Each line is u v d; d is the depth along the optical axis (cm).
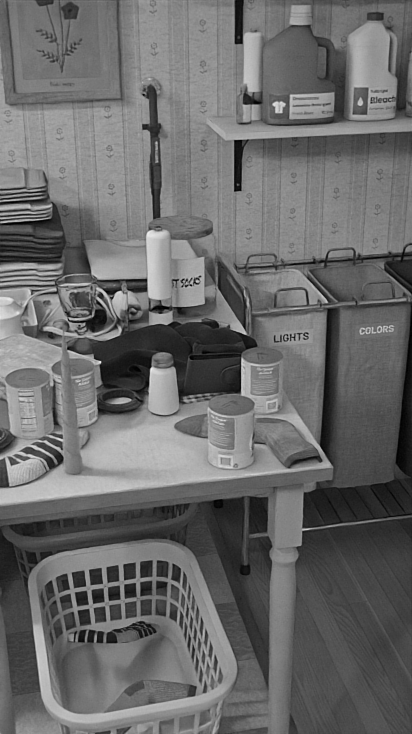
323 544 288.2
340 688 233.6
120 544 244.3
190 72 255.1
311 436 167.1
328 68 247.6
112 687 233.9
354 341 255.2
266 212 275.7
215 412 153.5
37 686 234.9
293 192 274.9
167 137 260.9
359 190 278.9
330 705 228.6
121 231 269.0
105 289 230.7
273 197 274.3
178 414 174.9
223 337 197.2
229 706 228.5
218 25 251.7
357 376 260.0
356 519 300.2
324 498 311.3
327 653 244.9
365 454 271.1
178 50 252.2
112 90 251.1
